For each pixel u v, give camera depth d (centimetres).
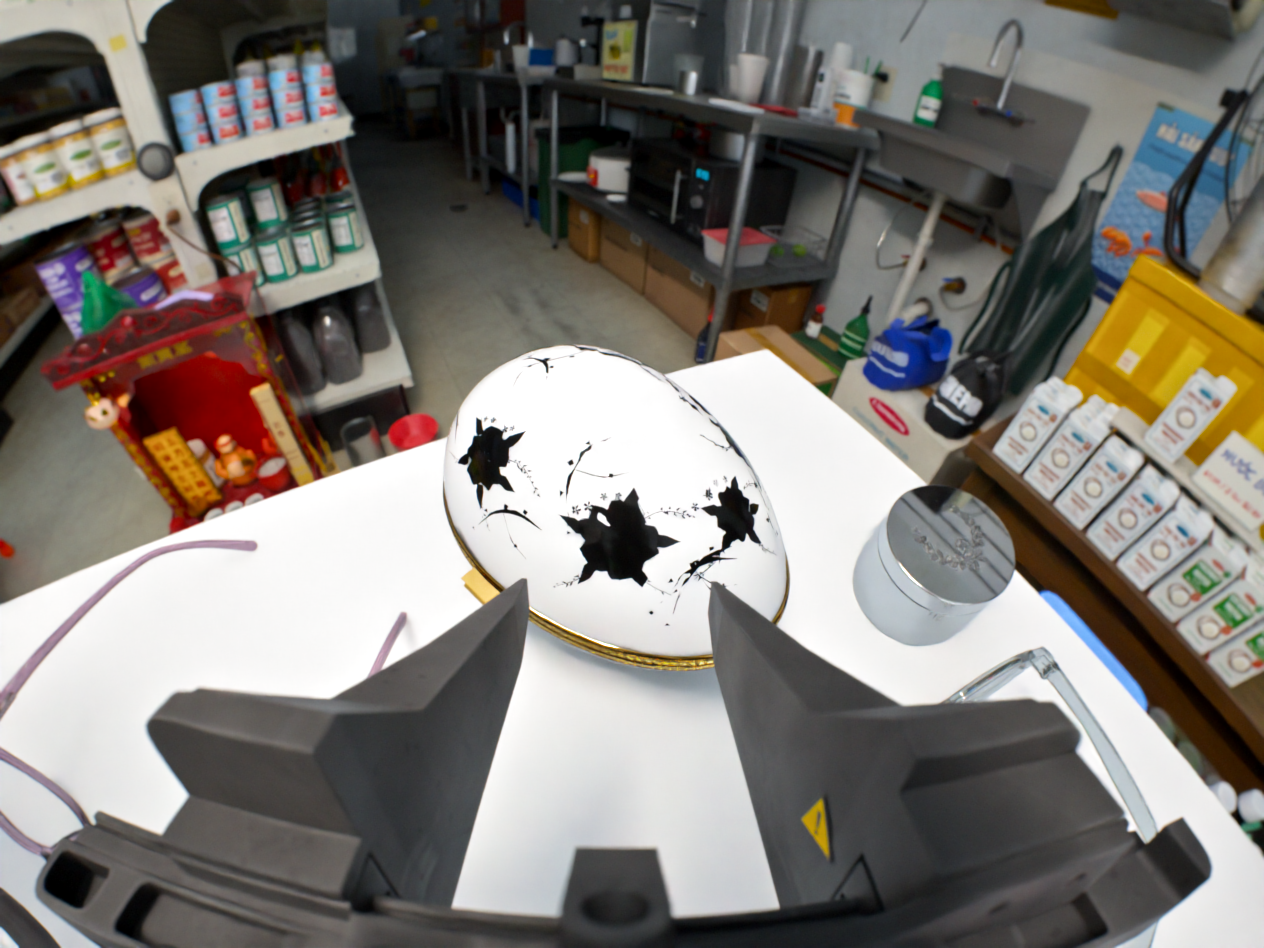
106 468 121.2
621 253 217.3
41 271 62.3
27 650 14.8
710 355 164.1
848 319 173.2
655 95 131.0
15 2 31.9
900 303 130.9
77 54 72.8
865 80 109.3
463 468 15.2
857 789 5.5
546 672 18.9
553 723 17.5
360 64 690.7
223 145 70.2
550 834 14.7
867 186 143.0
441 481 25.2
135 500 114.2
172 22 65.6
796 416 31.6
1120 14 59.6
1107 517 57.5
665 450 13.9
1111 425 58.0
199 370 91.5
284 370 99.7
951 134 109.5
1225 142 54.7
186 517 95.9
